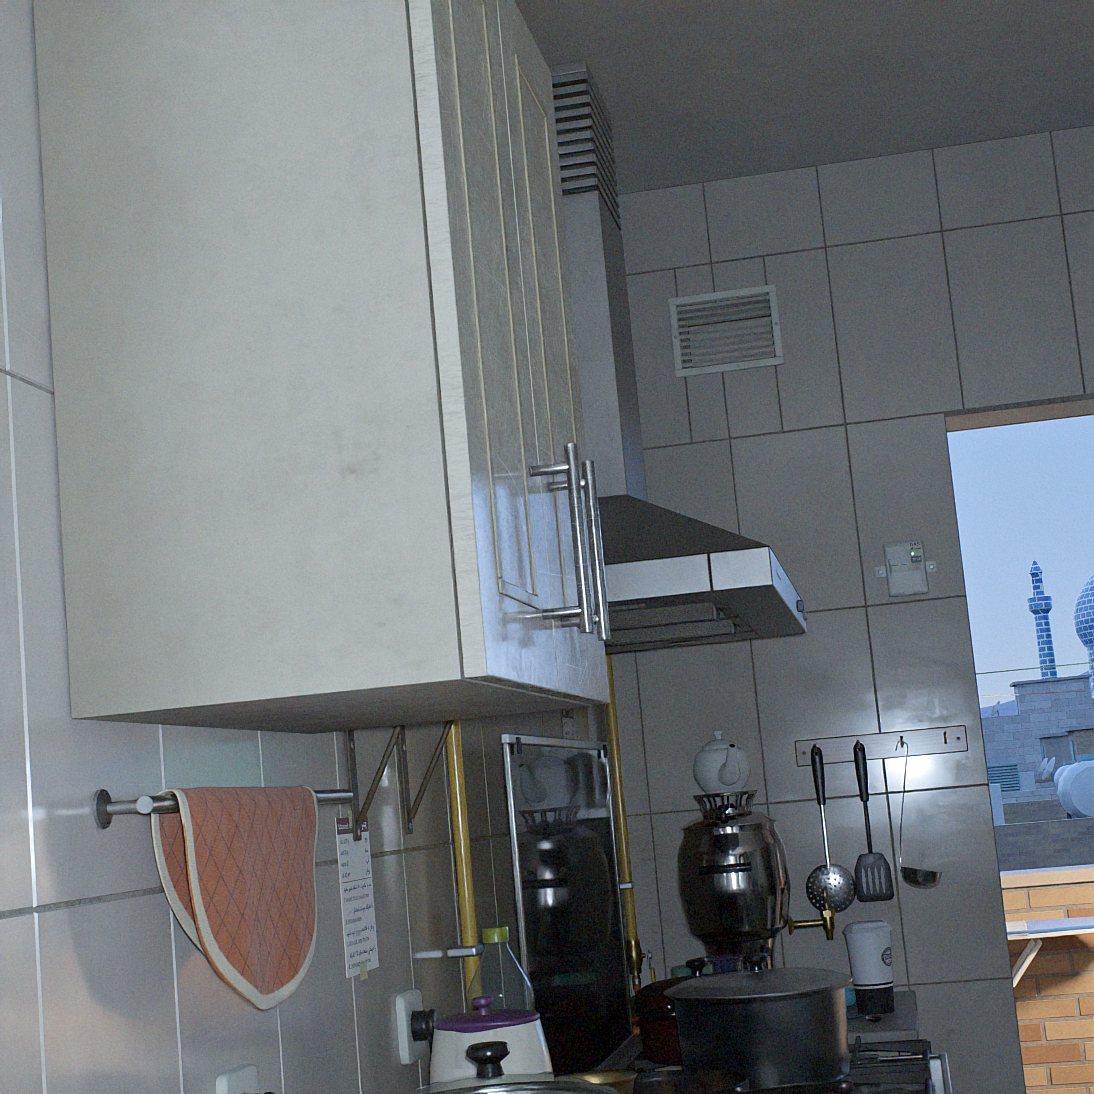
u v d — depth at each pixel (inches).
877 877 154.86
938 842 154.28
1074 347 157.00
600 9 126.84
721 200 164.17
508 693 63.48
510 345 64.05
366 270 56.55
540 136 75.93
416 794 95.89
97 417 57.62
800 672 158.03
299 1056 73.75
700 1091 107.43
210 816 60.55
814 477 159.76
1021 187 159.41
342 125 57.25
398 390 55.90
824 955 154.91
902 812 153.10
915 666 156.32
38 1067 52.21
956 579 156.54
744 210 163.68
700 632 128.26
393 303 56.26
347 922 81.62
